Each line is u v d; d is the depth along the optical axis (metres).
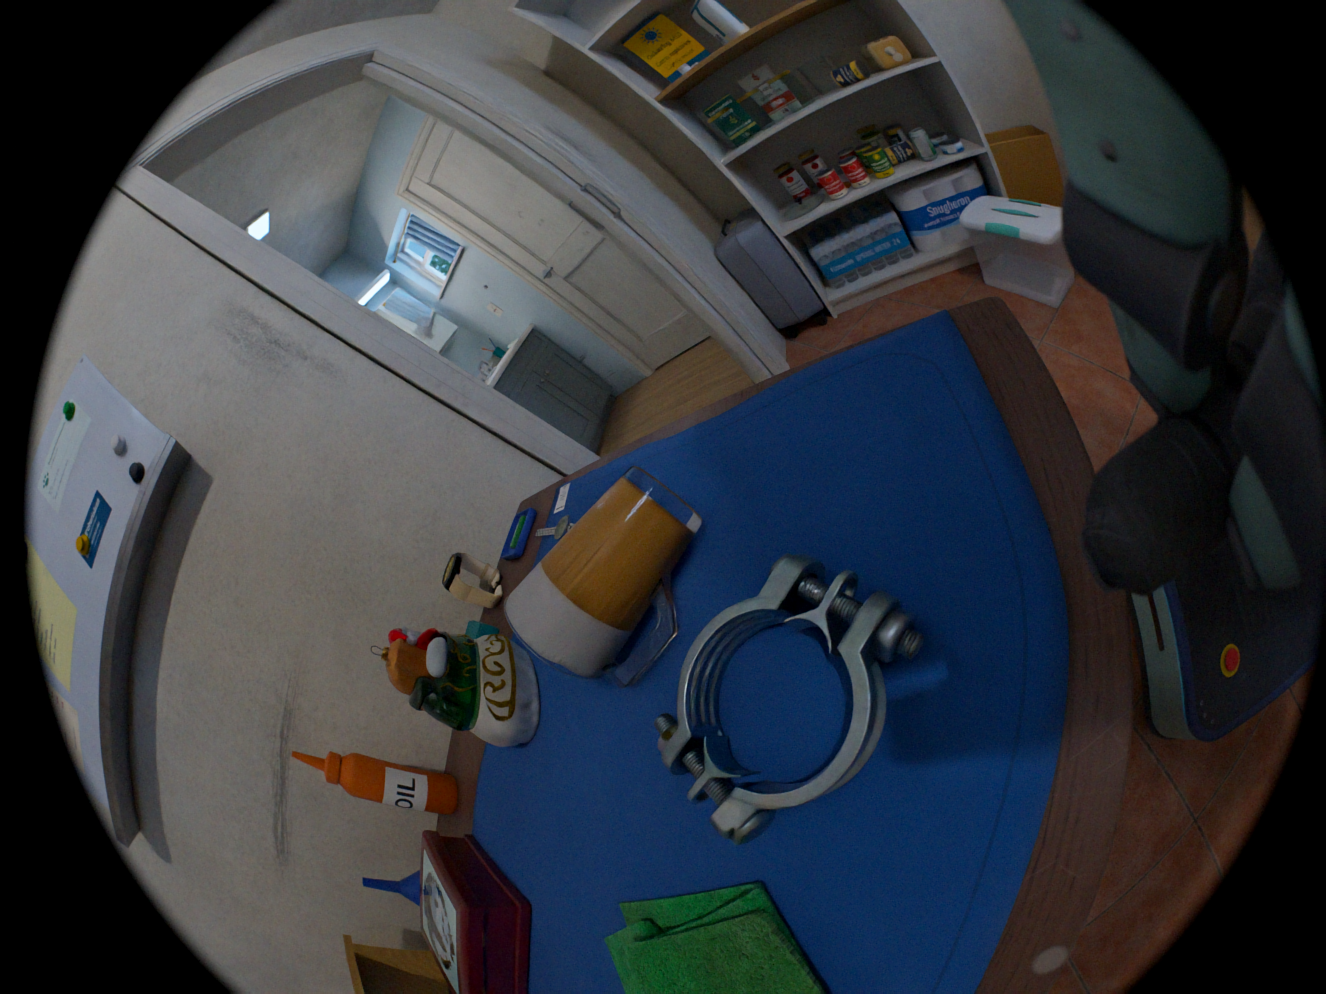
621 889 0.131
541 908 0.152
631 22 0.437
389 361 0.399
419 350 0.438
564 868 0.161
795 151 0.983
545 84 0.701
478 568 0.444
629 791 0.165
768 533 0.185
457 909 0.125
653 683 0.191
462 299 1.945
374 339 0.382
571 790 0.193
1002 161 0.569
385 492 0.399
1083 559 0.076
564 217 1.443
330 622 0.315
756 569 0.179
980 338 0.135
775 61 0.626
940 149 0.646
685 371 2.068
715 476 0.233
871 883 0.074
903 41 0.337
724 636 0.155
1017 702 0.076
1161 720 0.166
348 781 0.216
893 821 0.084
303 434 0.314
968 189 0.698
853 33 0.417
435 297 1.921
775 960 0.063
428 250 1.661
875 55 0.406
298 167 0.505
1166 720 0.152
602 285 1.829
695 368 2.000
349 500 0.360
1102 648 0.060
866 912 0.067
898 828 0.082
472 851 0.212
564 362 2.285
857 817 0.093
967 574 0.108
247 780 0.153
